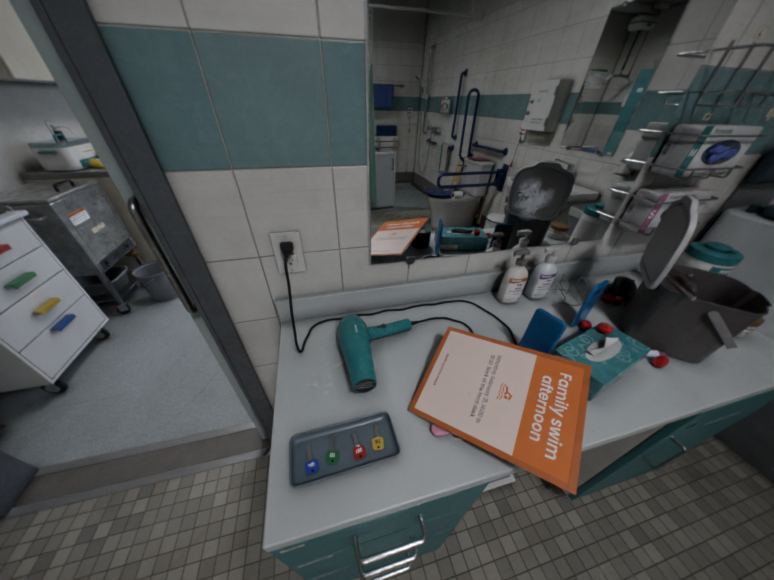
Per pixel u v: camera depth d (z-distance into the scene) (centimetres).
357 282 76.7
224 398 142.9
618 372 56.5
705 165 73.0
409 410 55.3
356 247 69.9
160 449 121.6
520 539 98.4
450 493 45.7
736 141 70.6
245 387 90.1
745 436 119.9
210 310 68.9
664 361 64.2
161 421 132.1
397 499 43.1
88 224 169.9
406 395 58.5
